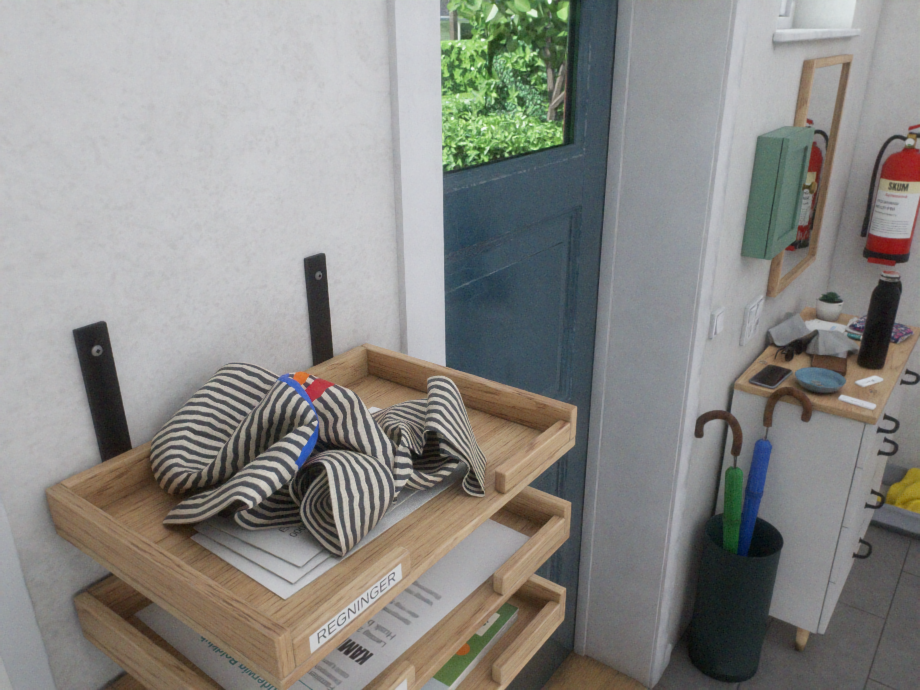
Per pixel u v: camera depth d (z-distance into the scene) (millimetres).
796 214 2040
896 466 3115
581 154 1664
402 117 797
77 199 556
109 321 599
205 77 617
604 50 1634
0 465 556
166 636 625
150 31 571
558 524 728
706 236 1698
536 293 1649
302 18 680
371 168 796
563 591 778
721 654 2220
